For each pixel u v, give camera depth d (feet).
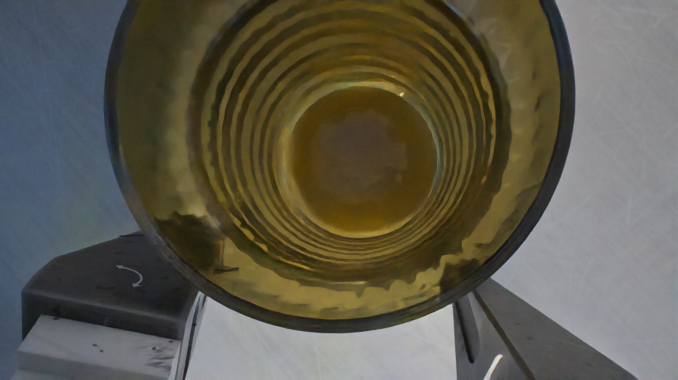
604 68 0.687
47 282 0.310
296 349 0.697
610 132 0.682
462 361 0.449
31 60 0.749
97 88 0.739
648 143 0.678
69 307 0.305
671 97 0.679
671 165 0.674
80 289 0.312
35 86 0.746
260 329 0.702
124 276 0.336
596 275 0.673
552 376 0.350
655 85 0.681
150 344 0.308
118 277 0.333
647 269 0.669
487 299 0.447
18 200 0.738
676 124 0.676
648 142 0.678
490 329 0.412
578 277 0.675
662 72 0.682
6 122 0.746
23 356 0.287
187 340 0.346
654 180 0.675
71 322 0.308
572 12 0.695
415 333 0.686
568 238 0.679
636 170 0.677
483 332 0.422
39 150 0.740
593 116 0.685
